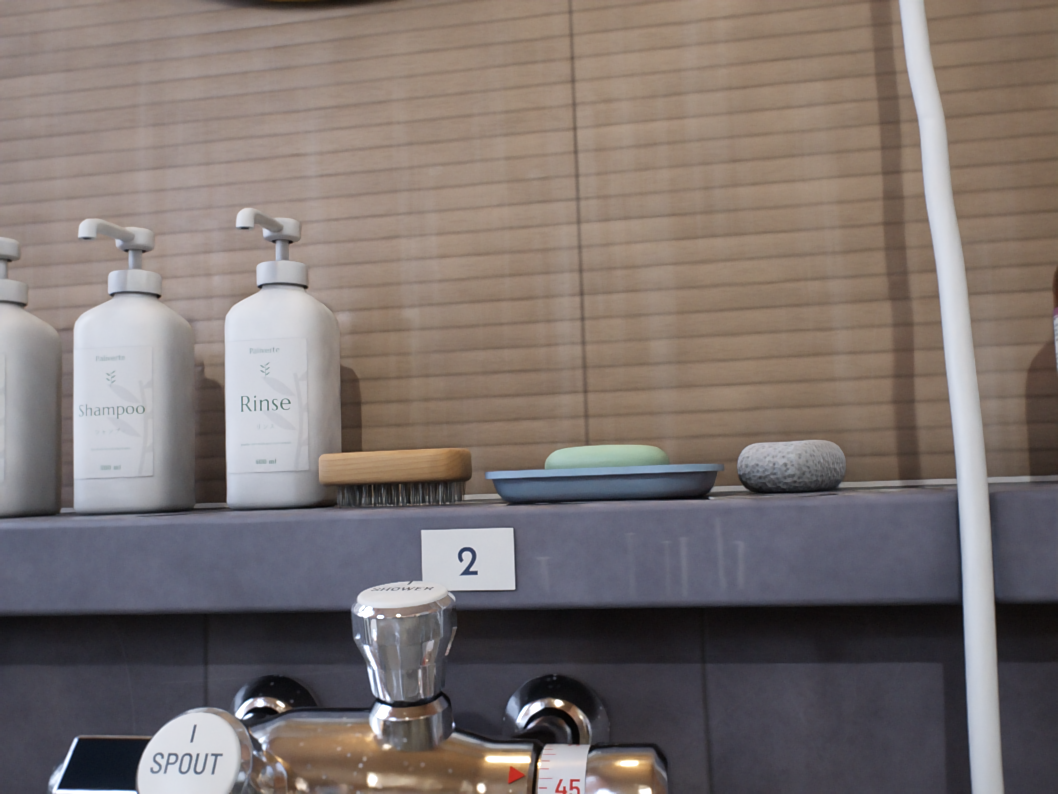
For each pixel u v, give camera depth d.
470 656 0.588
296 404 0.659
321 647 0.605
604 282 0.742
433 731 0.444
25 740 0.635
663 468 0.560
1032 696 0.533
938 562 0.494
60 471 0.734
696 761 0.561
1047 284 0.687
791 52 0.730
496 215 0.760
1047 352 0.684
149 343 0.677
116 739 0.472
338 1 0.796
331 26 0.796
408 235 0.772
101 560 0.574
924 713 0.542
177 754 0.384
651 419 0.729
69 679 0.632
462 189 0.767
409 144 0.777
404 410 0.762
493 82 0.768
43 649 0.637
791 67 0.729
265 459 0.658
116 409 0.672
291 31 0.802
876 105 0.716
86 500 0.671
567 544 0.528
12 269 0.831
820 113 0.723
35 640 0.638
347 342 0.774
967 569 0.477
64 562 0.578
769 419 0.714
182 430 0.702
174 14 0.821
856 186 0.715
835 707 0.550
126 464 0.669
